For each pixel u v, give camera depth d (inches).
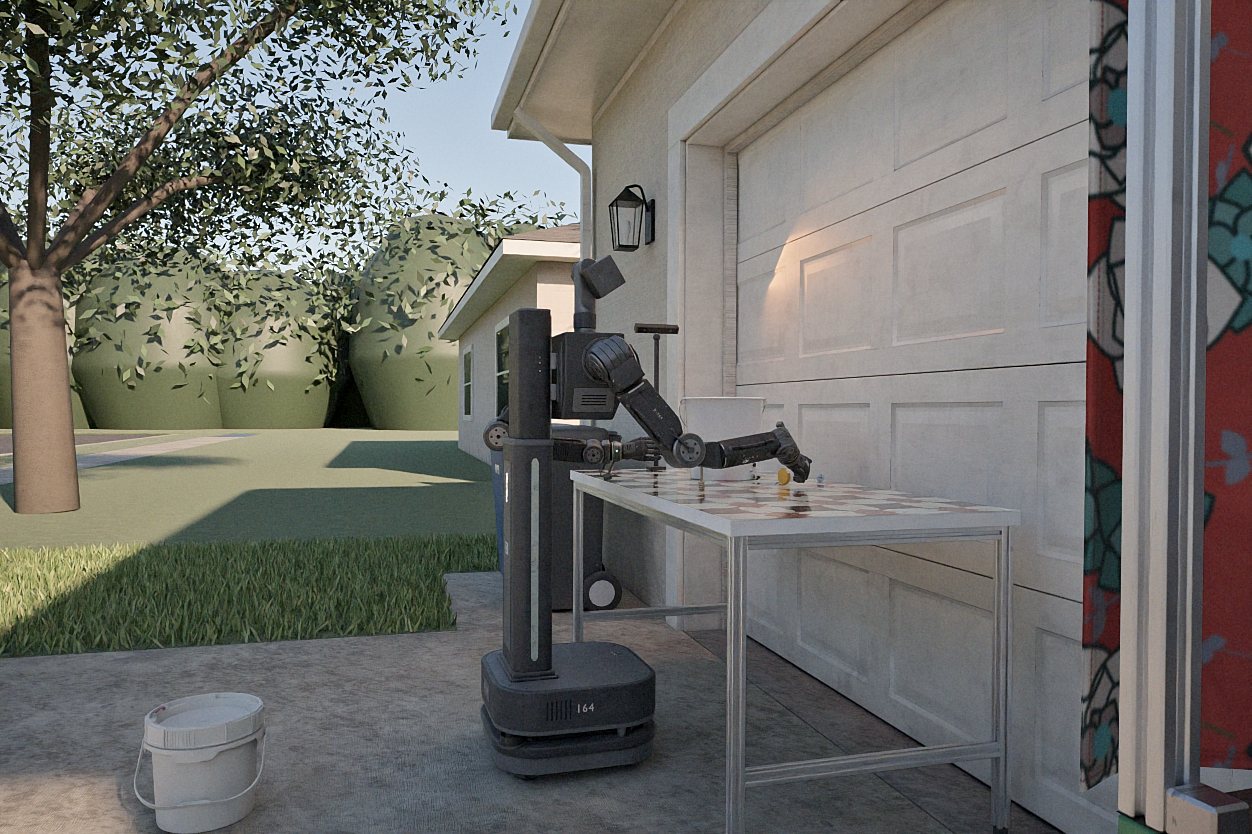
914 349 99.52
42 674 124.08
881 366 106.13
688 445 89.27
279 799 84.69
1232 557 15.15
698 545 150.15
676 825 79.74
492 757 95.16
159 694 115.63
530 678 90.48
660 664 130.31
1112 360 14.26
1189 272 12.85
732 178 149.38
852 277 112.94
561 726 87.51
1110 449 14.31
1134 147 13.18
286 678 122.74
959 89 91.90
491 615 160.90
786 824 80.03
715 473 108.88
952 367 92.83
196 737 76.92
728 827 71.13
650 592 168.98
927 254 97.32
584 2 154.67
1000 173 85.75
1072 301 76.81
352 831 78.34
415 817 81.08
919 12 96.57
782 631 133.46
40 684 119.59
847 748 98.14
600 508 163.01
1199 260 12.80
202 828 77.92
